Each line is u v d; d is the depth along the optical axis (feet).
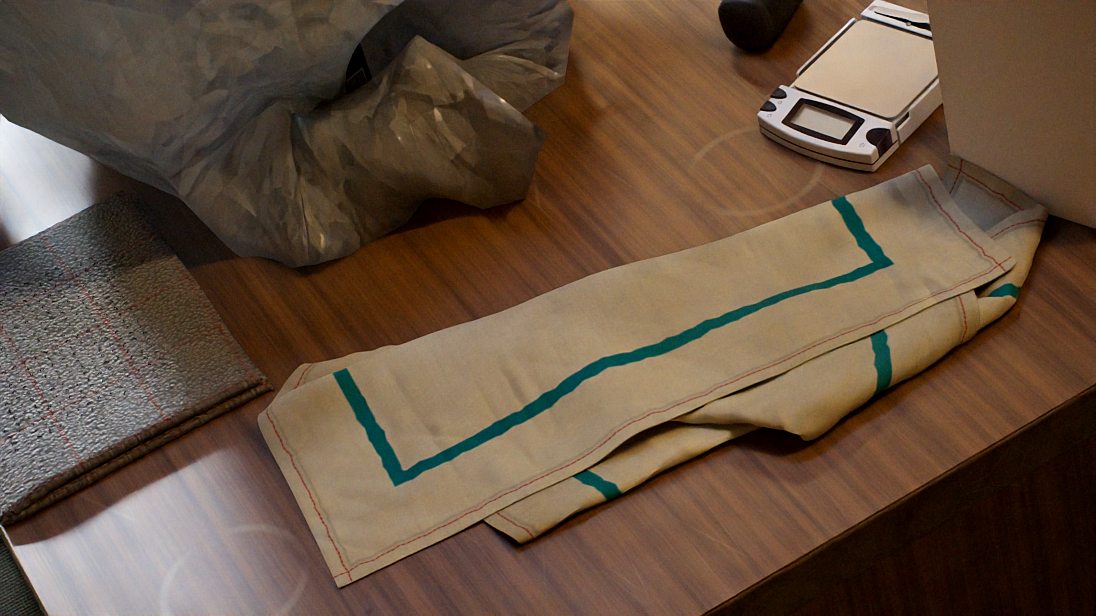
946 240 4.369
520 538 4.092
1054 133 4.236
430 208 4.777
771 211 4.548
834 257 4.406
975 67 4.257
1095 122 4.155
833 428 4.132
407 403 4.363
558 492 4.153
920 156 4.562
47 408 4.569
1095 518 4.764
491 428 4.294
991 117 4.312
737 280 4.407
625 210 4.643
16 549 4.372
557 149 4.816
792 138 4.630
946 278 4.287
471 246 4.670
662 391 4.226
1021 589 4.770
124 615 4.199
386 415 4.367
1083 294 4.220
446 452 4.287
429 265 4.659
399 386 4.379
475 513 4.170
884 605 4.605
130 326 4.678
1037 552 4.735
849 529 3.975
